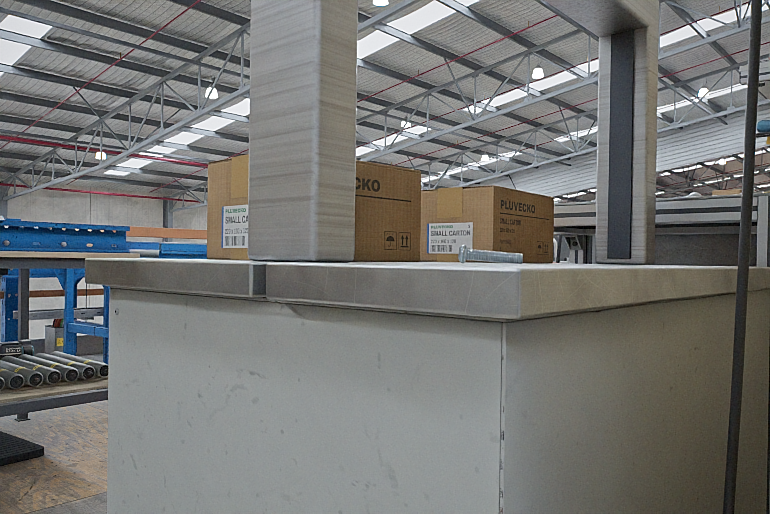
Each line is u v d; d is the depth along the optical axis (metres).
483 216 0.992
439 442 0.425
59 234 2.087
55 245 2.078
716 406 0.765
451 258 1.029
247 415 0.561
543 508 0.433
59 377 2.178
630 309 0.548
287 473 0.526
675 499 0.651
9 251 1.948
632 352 0.554
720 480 0.785
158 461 0.659
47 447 2.486
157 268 0.624
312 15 0.509
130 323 0.699
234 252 0.743
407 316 0.443
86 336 4.790
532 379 0.418
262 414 0.547
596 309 0.451
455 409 0.416
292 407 0.522
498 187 0.993
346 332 0.482
